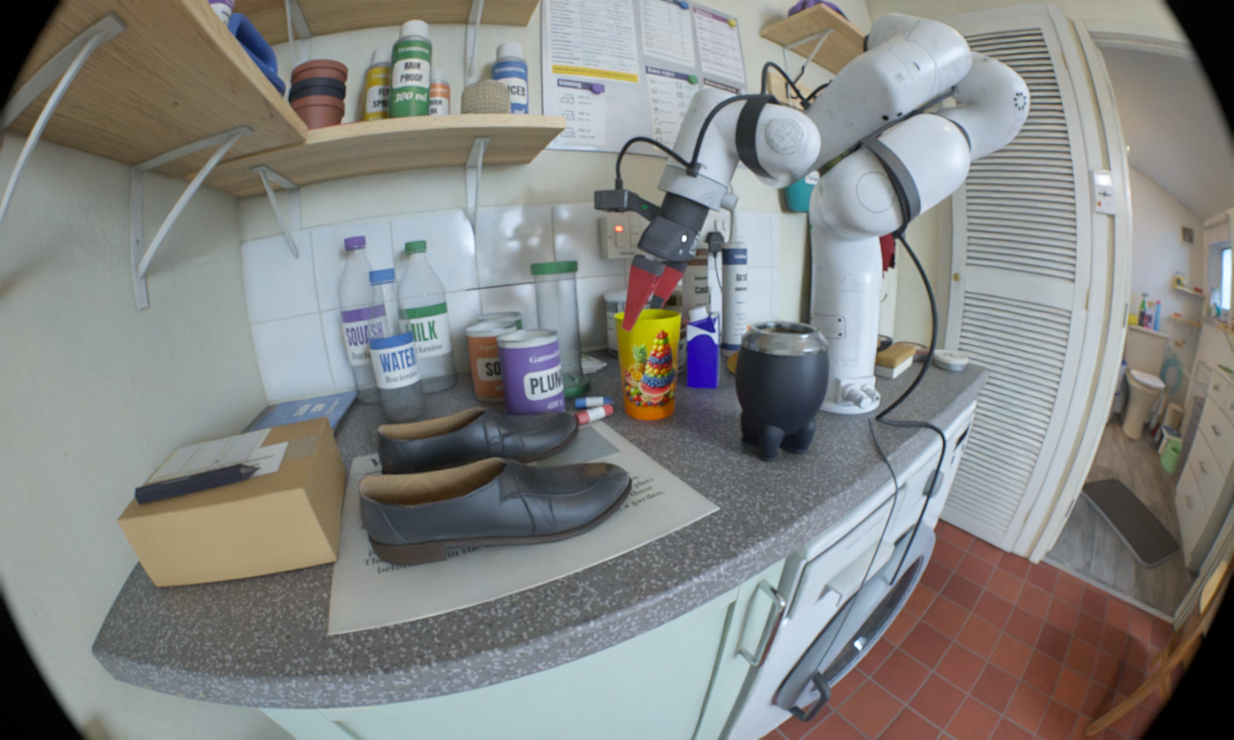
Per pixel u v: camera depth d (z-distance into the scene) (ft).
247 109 0.669
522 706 0.758
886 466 1.057
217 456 0.727
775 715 1.719
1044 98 1.774
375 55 1.441
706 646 1.040
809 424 1.127
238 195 1.383
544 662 0.596
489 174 2.134
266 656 0.399
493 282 2.284
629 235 2.486
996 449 3.237
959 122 0.983
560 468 0.996
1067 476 2.296
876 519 1.189
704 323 1.746
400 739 0.613
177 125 0.516
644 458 1.232
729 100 0.992
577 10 2.022
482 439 1.168
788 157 1.049
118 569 0.330
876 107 0.991
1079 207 1.846
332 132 1.157
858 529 1.132
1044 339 2.581
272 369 1.762
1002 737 0.870
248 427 1.446
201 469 0.648
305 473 0.716
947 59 0.749
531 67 2.051
